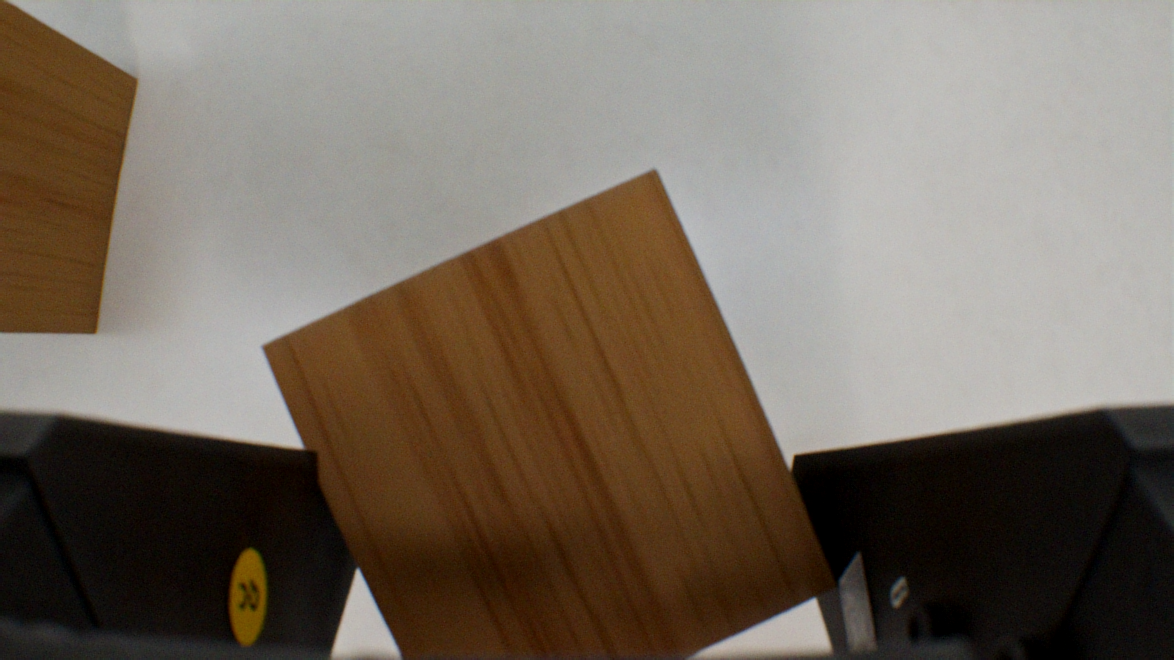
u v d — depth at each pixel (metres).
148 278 0.177
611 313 0.113
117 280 0.177
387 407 0.112
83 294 0.168
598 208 0.113
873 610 0.098
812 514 0.127
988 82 0.180
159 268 0.177
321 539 0.112
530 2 0.179
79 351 0.176
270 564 0.092
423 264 0.178
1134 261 0.180
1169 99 0.181
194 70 0.178
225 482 0.081
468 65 0.179
